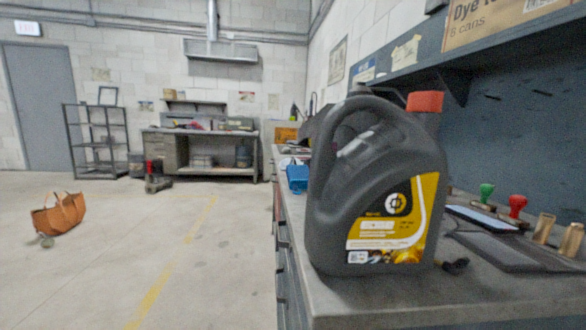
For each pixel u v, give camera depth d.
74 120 3.667
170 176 3.868
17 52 3.364
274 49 3.781
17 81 3.449
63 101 3.585
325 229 0.285
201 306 1.253
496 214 0.566
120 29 3.453
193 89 3.773
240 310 1.240
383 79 0.999
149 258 1.647
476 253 0.378
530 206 0.576
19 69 3.416
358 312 0.252
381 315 0.255
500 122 0.654
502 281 0.314
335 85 2.296
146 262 1.601
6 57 3.362
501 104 0.652
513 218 0.503
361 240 0.285
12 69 3.406
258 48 3.748
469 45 0.578
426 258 0.300
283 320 0.723
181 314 1.197
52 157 3.755
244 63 3.766
